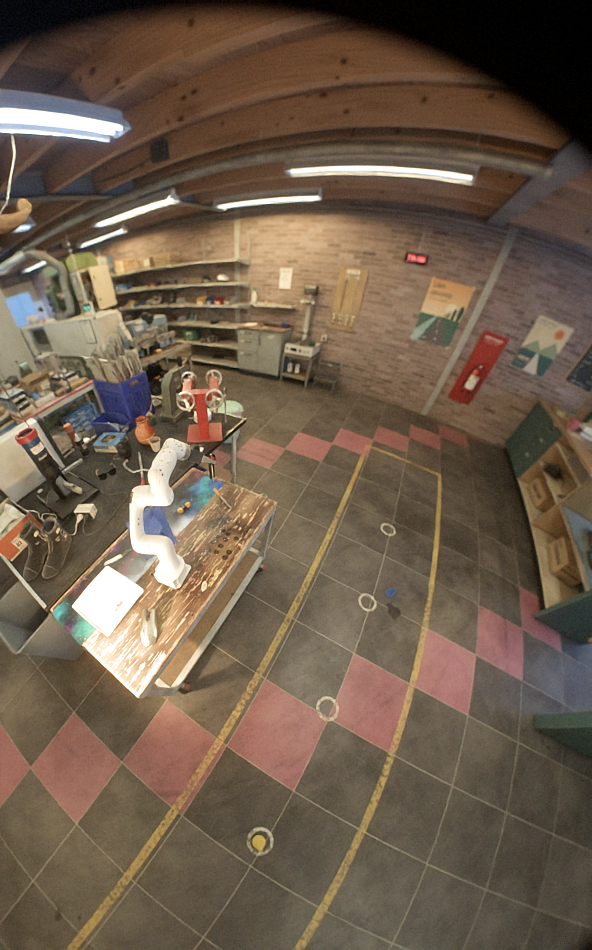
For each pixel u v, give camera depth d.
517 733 1.139
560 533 1.805
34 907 0.792
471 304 2.102
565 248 1.066
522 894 0.596
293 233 2.590
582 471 1.449
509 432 2.808
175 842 1.057
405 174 0.930
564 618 1.355
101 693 1.546
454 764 1.130
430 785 1.092
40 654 1.294
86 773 1.264
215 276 3.637
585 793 0.787
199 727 1.419
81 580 1.167
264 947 0.714
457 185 1.070
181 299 4.064
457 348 2.561
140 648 0.974
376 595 1.840
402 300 2.566
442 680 1.432
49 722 1.431
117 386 1.714
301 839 1.033
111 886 0.907
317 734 1.351
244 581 1.774
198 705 1.494
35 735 1.378
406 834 0.966
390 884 0.827
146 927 0.786
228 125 0.847
